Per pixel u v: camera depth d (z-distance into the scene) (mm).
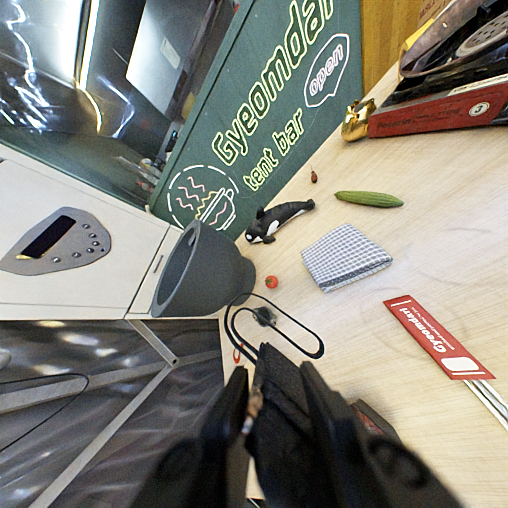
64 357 1286
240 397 50
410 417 208
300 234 506
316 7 705
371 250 276
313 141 1168
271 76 823
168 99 1950
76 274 492
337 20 756
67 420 1098
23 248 421
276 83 844
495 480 155
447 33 299
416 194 307
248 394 62
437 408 195
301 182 623
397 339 246
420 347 225
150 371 720
